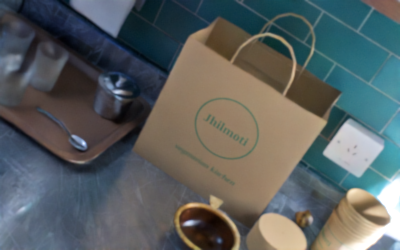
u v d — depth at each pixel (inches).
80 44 54.37
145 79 52.91
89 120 47.95
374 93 46.32
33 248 36.21
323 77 47.52
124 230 40.50
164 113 44.88
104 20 50.19
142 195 43.95
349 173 49.72
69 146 44.53
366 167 47.46
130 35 53.40
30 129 43.00
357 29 45.01
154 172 46.56
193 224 43.22
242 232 45.48
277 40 47.93
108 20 50.06
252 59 46.78
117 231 40.16
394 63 44.83
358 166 47.71
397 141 47.01
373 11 44.04
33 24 54.02
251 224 45.91
